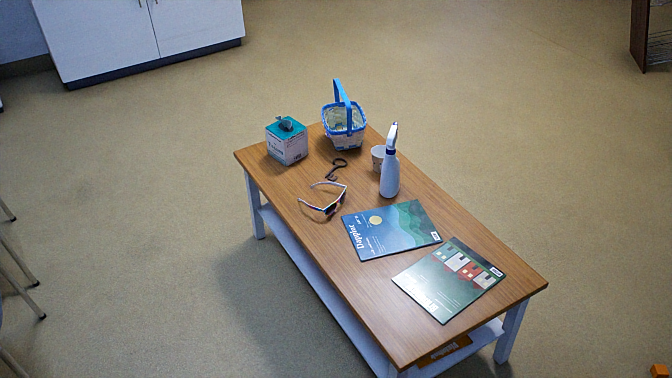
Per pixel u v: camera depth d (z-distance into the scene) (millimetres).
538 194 2621
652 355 1980
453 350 1789
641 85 3344
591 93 3282
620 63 3546
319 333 2055
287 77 3448
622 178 2704
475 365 1953
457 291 1627
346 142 2103
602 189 2645
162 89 3350
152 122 3089
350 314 1905
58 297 2189
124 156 2861
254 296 2185
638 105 3182
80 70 3257
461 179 2706
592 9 4156
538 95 3271
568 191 2636
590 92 3291
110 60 3316
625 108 3160
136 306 2153
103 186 2685
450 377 1919
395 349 1489
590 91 3299
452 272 1681
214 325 2085
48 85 3391
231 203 2589
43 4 2961
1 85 3393
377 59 3611
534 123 3057
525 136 2967
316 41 3807
